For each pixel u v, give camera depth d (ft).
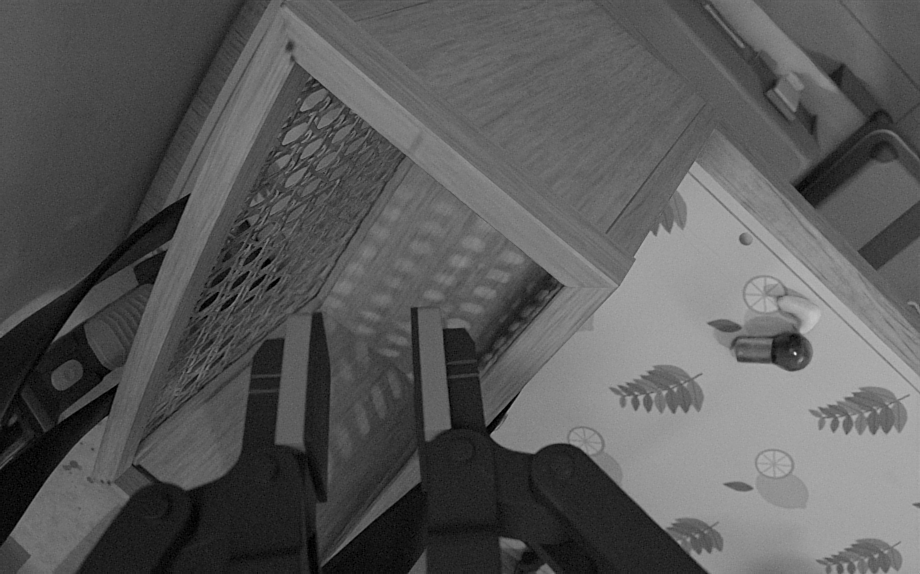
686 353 1.500
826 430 1.551
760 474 1.622
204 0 1.171
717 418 1.565
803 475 1.612
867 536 1.675
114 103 1.147
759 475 1.624
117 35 1.017
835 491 1.623
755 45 2.960
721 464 1.621
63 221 1.250
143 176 1.441
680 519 1.709
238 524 0.371
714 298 1.438
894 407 1.509
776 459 1.599
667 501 1.687
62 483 1.219
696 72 2.487
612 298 1.461
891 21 3.802
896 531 1.660
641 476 1.661
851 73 3.889
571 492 0.451
